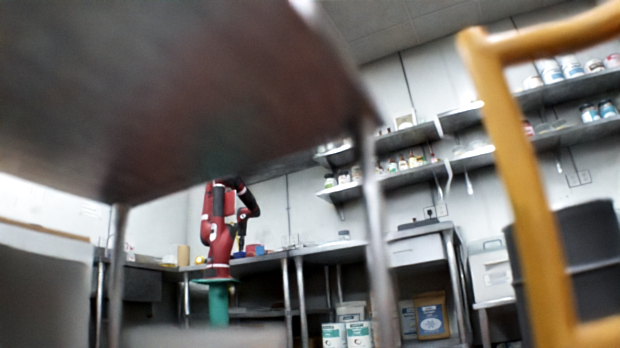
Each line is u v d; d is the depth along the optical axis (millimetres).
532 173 567
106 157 721
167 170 820
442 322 1953
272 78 532
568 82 1977
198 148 729
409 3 2507
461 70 2714
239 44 453
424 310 2031
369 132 659
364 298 2580
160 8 373
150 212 3319
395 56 3074
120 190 915
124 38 408
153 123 616
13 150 631
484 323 1643
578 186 2041
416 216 2572
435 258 1761
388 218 2677
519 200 570
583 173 2032
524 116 2357
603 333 444
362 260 2572
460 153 2408
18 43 369
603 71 1864
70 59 423
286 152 785
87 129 603
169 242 3456
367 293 2580
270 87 554
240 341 358
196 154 755
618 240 920
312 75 533
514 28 2567
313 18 424
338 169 3017
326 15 2598
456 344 1613
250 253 2491
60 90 481
